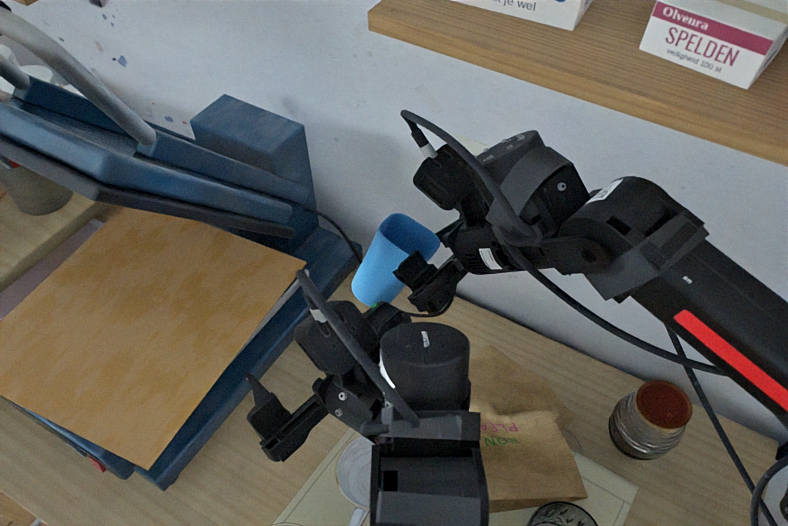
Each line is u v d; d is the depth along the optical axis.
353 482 0.808
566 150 0.705
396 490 0.442
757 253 0.675
